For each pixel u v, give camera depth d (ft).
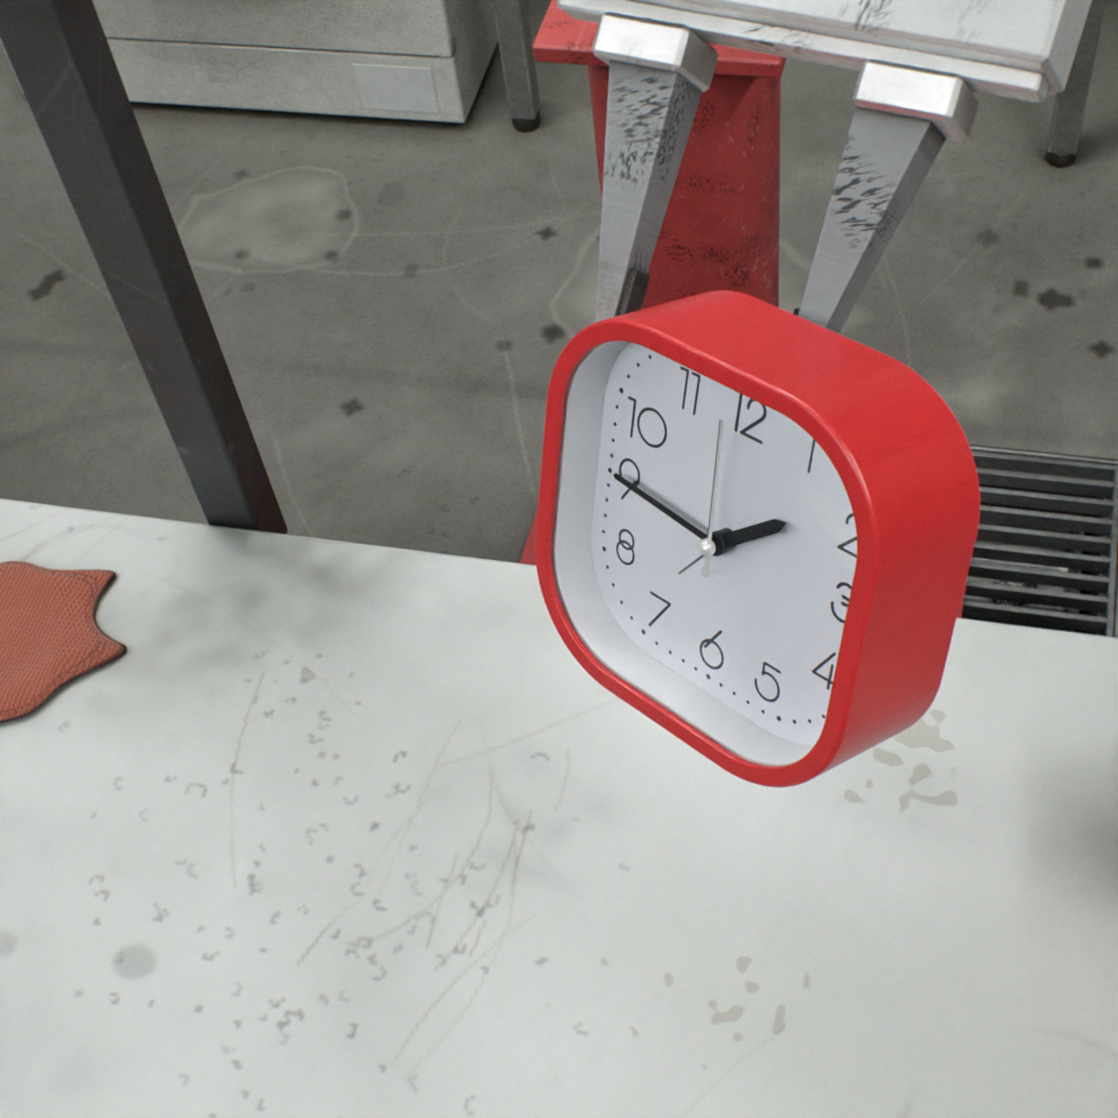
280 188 6.917
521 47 6.621
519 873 2.181
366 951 2.138
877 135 1.389
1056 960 2.034
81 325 6.544
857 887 2.119
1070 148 6.410
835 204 1.407
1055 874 2.101
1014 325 6.021
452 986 2.097
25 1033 2.120
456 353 6.234
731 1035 2.021
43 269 6.769
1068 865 2.107
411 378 6.181
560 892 2.159
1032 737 2.221
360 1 6.572
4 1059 2.102
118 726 2.388
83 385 6.342
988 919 2.075
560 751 2.285
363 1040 2.067
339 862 2.219
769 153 3.440
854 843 2.156
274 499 2.640
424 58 6.737
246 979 2.132
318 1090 2.035
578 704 2.328
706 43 1.493
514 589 2.459
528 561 5.560
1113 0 7.079
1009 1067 1.963
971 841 2.141
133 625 2.494
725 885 2.140
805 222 6.460
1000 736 2.227
